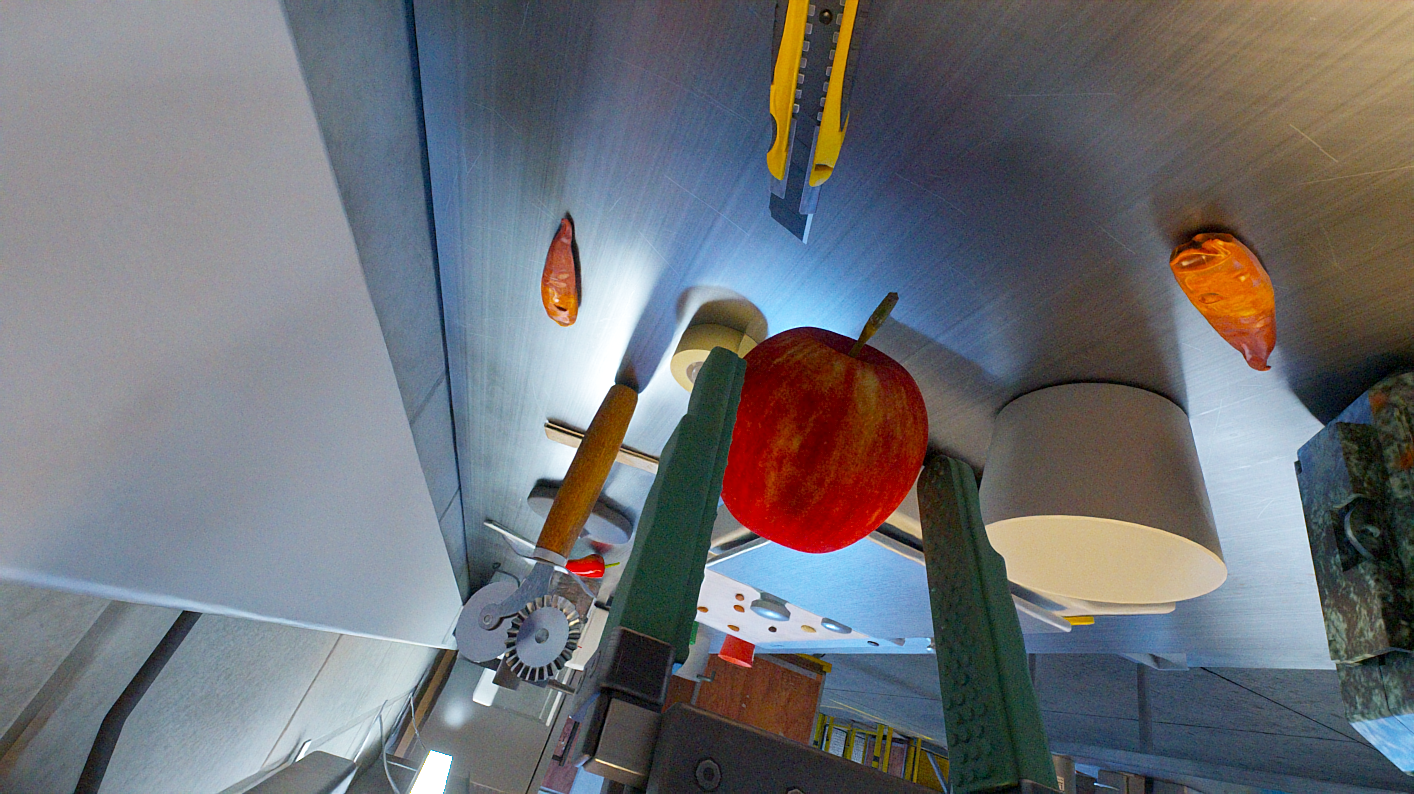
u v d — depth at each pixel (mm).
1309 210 181
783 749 93
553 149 252
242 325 126
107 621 220
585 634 1400
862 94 192
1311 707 3102
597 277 319
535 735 2124
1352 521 200
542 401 486
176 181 93
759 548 423
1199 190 186
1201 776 1762
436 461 632
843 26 165
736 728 92
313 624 279
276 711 483
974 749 130
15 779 208
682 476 134
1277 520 319
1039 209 207
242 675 372
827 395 169
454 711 2061
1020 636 148
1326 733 3388
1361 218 178
